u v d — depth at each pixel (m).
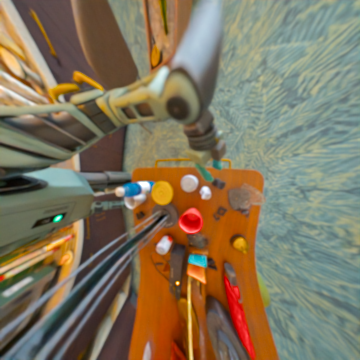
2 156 0.202
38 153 0.214
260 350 0.379
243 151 1.044
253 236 0.340
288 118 0.890
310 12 0.903
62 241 0.913
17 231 0.302
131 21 1.513
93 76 1.114
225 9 1.077
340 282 0.907
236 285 0.343
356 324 0.927
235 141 1.071
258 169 0.987
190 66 0.065
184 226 0.380
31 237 0.378
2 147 0.199
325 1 0.889
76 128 0.209
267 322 0.360
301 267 0.948
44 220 0.316
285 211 0.923
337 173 0.837
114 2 1.592
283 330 1.065
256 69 0.968
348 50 0.844
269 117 0.926
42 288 0.997
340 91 0.837
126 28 1.558
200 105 0.084
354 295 0.903
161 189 0.414
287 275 0.985
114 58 0.843
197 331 0.445
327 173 0.846
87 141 0.243
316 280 0.938
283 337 1.074
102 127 0.221
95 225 1.145
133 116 0.173
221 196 0.390
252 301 0.367
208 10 0.072
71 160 0.911
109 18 0.772
